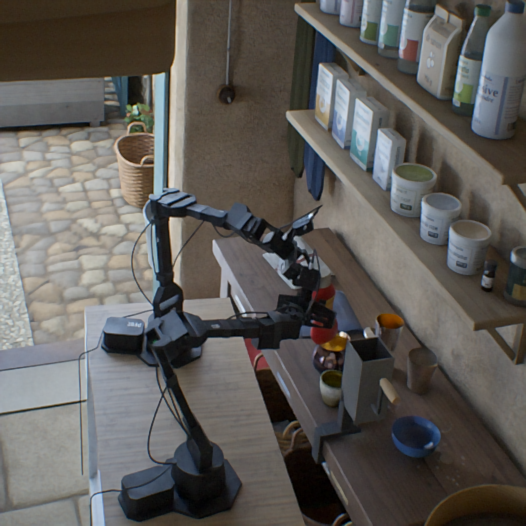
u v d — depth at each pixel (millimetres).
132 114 5481
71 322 4192
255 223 2348
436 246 2299
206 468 2203
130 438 2400
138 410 2496
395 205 2431
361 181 2588
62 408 3679
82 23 209
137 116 5486
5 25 204
